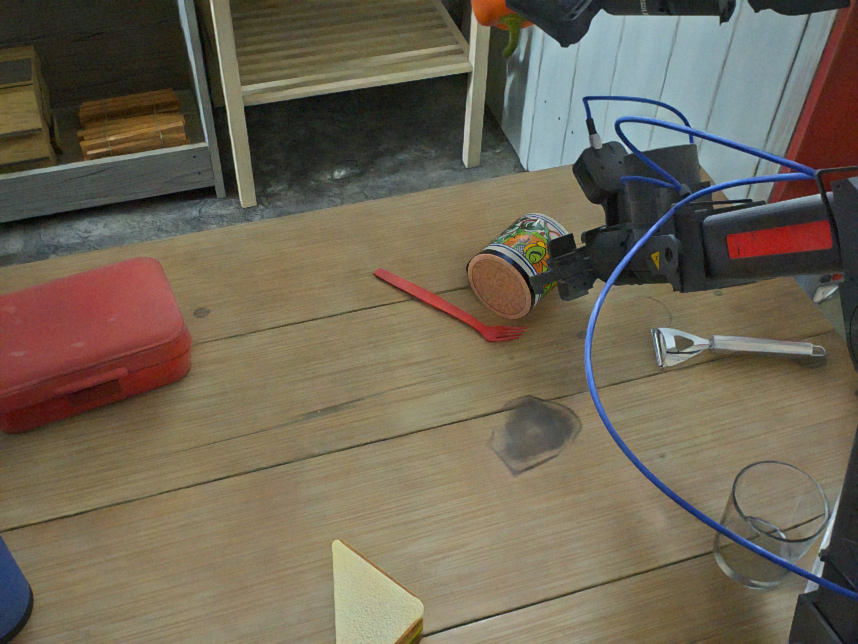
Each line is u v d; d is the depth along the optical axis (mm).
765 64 1415
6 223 2280
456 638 810
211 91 2595
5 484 904
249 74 2222
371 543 871
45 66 2404
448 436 955
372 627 768
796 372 1024
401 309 1074
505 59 2452
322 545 868
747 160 1509
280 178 2421
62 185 2196
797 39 1334
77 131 2430
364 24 2366
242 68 2217
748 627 823
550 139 2262
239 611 822
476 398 989
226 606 825
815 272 583
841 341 1057
